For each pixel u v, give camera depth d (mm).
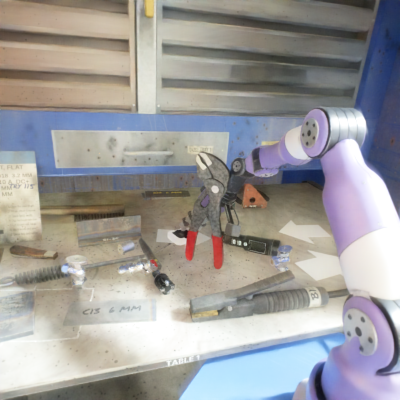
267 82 807
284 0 740
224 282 623
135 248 722
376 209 315
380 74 868
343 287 631
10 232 707
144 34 675
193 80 764
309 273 668
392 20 816
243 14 729
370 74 860
